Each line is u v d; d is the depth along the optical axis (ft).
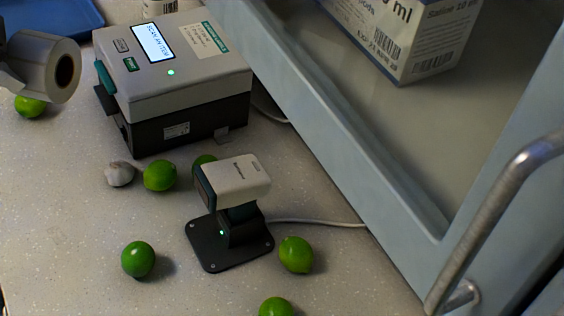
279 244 3.308
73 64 2.458
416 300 3.159
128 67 3.374
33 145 3.604
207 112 3.597
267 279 3.153
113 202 3.384
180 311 2.983
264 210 3.453
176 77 3.367
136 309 2.967
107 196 3.408
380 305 3.118
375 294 3.158
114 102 3.556
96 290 3.013
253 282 3.133
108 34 3.560
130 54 3.459
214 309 3.009
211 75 3.411
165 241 3.247
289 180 3.622
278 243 3.311
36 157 3.545
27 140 3.626
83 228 3.249
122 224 3.292
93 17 4.391
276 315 2.824
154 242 3.235
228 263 3.164
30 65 2.288
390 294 3.167
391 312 3.097
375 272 3.249
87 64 4.137
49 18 4.418
